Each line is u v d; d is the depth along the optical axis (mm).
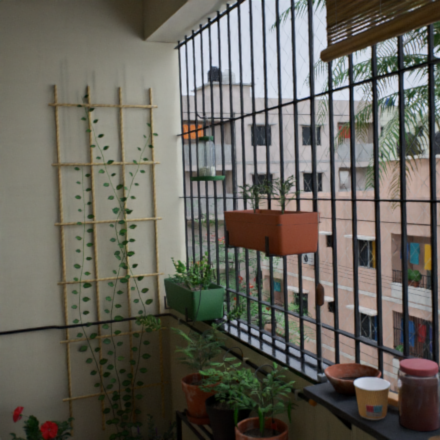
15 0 2847
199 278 2945
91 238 3030
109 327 3082
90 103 2988
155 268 3173
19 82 2866
